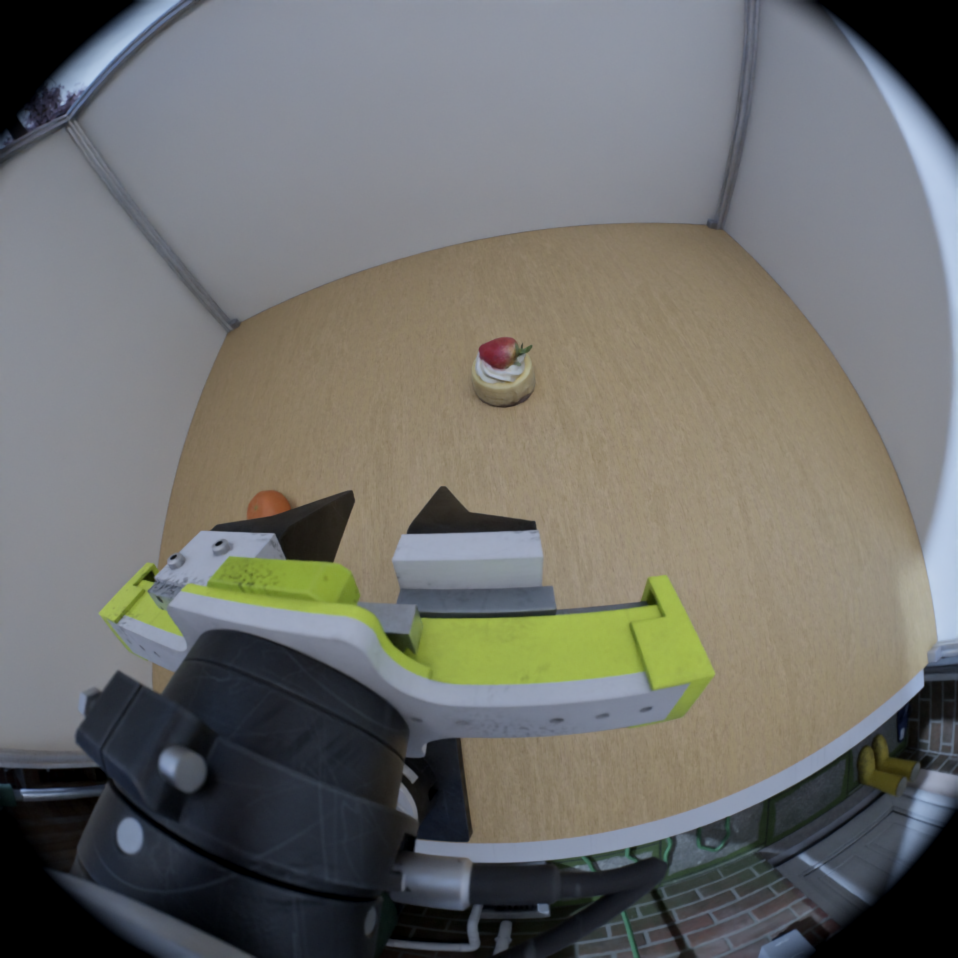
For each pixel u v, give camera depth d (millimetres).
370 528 383
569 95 327
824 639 226
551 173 473
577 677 60
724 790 192
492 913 542
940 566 167
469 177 477
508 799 238
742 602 272
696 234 526
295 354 553
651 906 446
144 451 433
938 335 138
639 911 441
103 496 337
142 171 266
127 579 357
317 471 431
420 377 463
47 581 210
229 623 52
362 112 334
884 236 165
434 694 59
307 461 442
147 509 427
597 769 237
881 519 249
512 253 562
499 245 582
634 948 250
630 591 305
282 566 63
